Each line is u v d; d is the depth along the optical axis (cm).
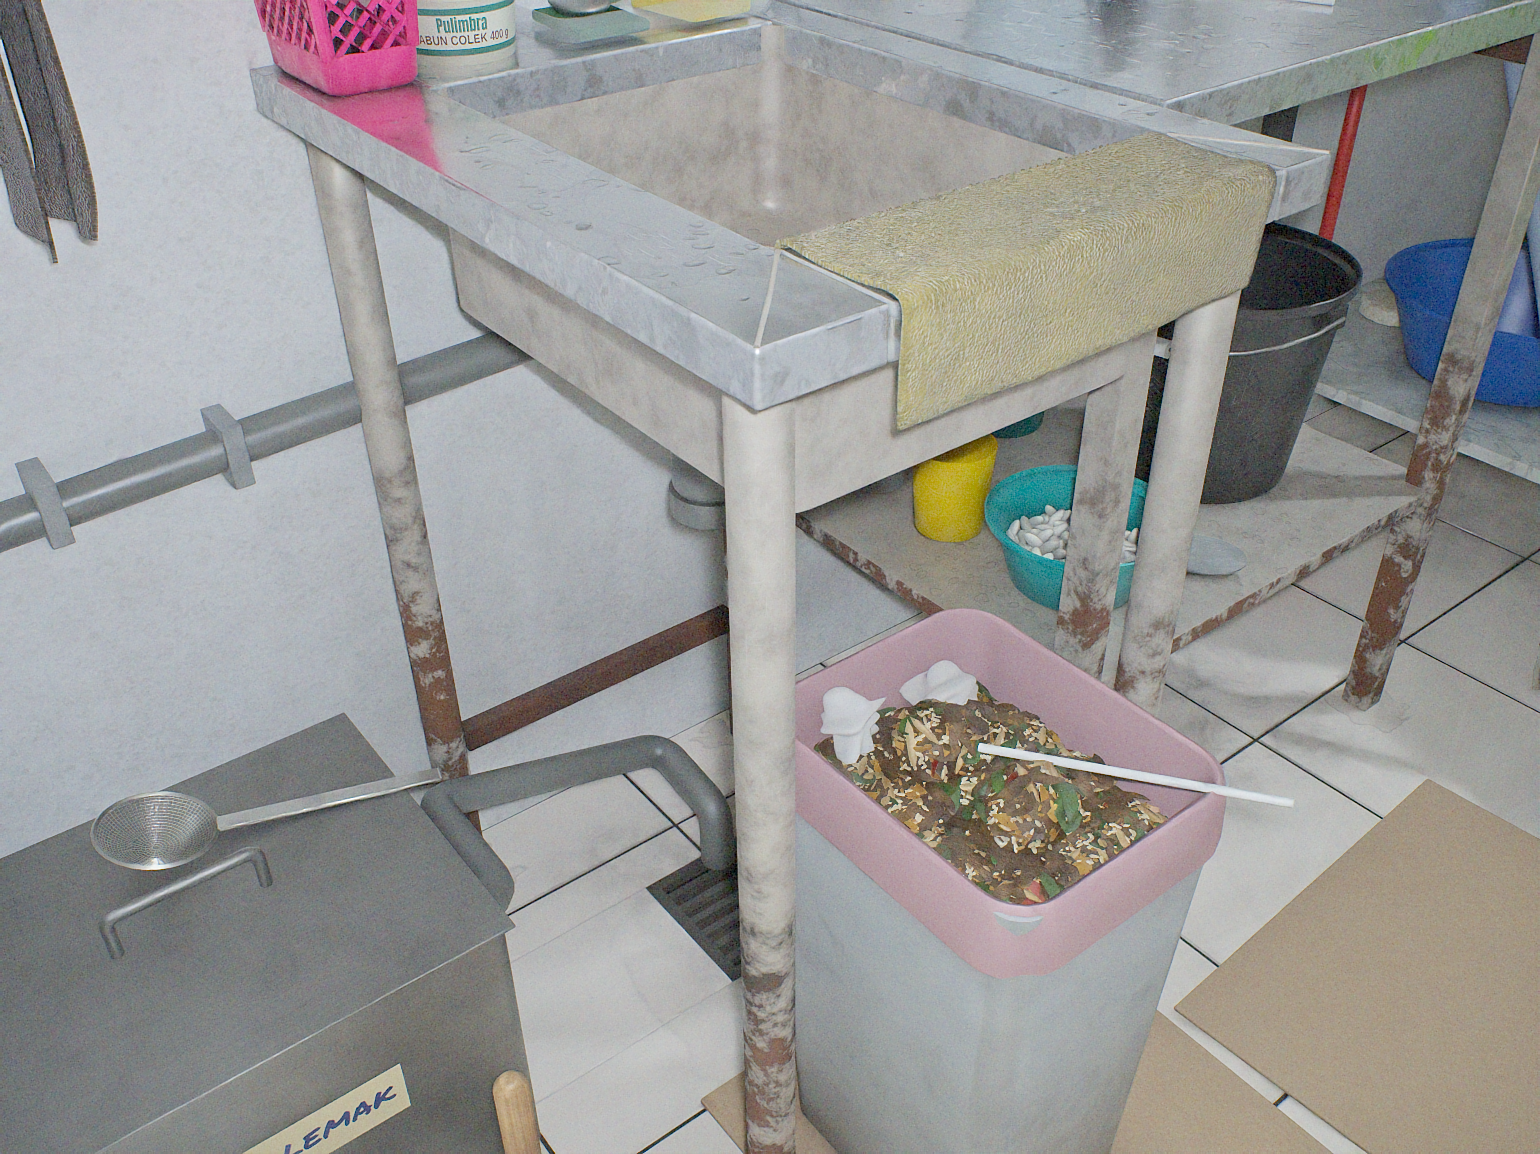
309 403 108.5
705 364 62.2
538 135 99.9
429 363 113.4
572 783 135.1
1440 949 131.4
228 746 122.4
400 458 112.8
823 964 101.1
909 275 63.7
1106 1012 92.9
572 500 134.1
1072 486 134.5
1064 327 70.3
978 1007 84.7
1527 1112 116.9
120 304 99.8
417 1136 105.2
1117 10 109.6
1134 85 91.6
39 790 113.0
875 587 170.2
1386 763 153.9
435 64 97.6
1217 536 137.7
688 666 155.4
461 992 100.9
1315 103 182.1
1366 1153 114.7
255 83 97.5
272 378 109.5
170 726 117.9
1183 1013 125.6
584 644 143.8
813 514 142.0
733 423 65.5
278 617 119.6
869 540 137.8
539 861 143.0
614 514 138.3
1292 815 147.4
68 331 98.4
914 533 138.8
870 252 66.7
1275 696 163.8
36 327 97.0
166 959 98.4
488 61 98.3
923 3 112.4
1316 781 151.7
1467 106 207.3
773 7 111.8
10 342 96.4
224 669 118.6
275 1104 94.3
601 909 137.5
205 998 95.6
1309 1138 115.2
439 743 129.7
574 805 149.8
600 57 100.1
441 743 129.7
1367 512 141.1
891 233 68.9
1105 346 73.3
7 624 105.2
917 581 131.8
